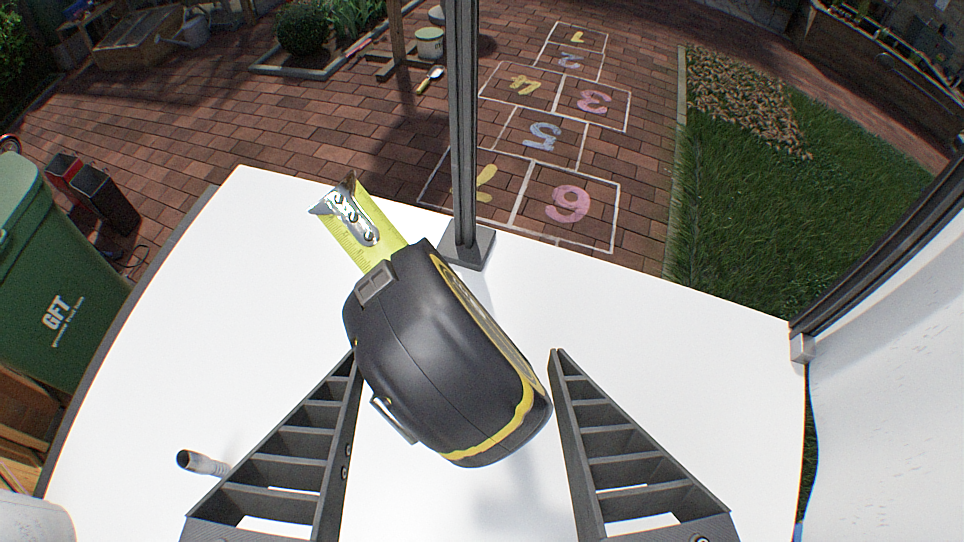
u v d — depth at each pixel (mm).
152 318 458
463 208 447
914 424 227
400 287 123
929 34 3050
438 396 112
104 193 1420
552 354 137
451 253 496
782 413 396
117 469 349
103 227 1685
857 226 1612
